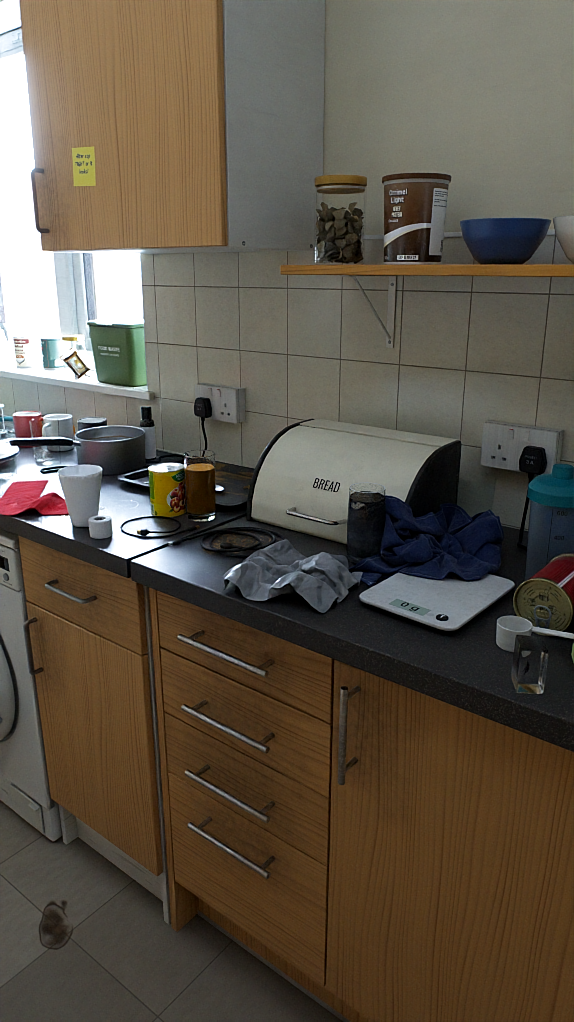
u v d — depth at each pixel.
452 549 1.283
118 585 1.376
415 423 1.543
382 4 1.364
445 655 0.977
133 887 1.716
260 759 1.265
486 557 1.249
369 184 1.473
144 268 1.943
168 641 1.349
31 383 2.414
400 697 1.034
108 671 1.472
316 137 1.491
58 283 2.456
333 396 1.659
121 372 2.115
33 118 1.588
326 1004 1.426
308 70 1.432
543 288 1.310
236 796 1.336
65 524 1.478
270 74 1.351
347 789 1.148
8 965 1.518
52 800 1.801
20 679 1.712
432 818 1.052
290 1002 1.443
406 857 1.104
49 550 1.502
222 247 1.371
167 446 2.061
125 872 1.755
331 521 1.330
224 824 1.382
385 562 1.254
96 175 1.507
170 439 2.046
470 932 1.060
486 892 1.023
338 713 1.119
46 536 1.454
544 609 1.023
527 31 1.220
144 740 1.452
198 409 1.863
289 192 1.459
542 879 0.958
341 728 1.062
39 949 1.555
